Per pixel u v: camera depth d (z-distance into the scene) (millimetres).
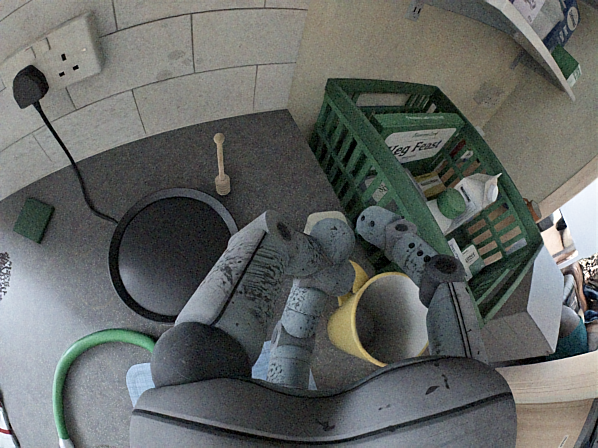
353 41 357
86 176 319
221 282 61
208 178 357
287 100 438
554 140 531
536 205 646
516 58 449
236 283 62
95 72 200
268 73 366
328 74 418
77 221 285
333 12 293
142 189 329
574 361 530
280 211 352
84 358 208
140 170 343
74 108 246
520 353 798
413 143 459
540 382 650
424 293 112
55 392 159
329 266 130
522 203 389
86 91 237
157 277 266
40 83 147
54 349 197
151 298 254
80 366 201
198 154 373
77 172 298
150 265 270
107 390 199
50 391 165
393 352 220
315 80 423
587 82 288
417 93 511
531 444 397
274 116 440
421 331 210
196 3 211
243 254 74
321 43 347
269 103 430
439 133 461
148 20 202
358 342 185
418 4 281
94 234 284
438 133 459
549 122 527
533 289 731
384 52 396
